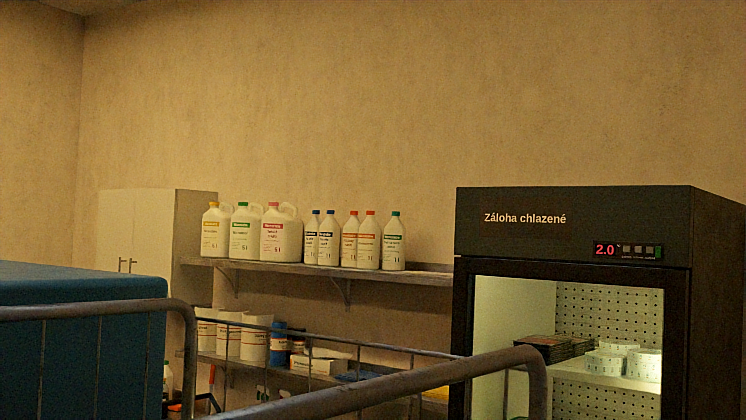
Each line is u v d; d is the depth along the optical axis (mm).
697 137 2405
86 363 1275
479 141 2894
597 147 2605
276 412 528
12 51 4278
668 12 2480
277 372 3109
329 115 3374
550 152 2712
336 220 3318
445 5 3022
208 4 3932
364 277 2854
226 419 491
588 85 2637
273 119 3592
